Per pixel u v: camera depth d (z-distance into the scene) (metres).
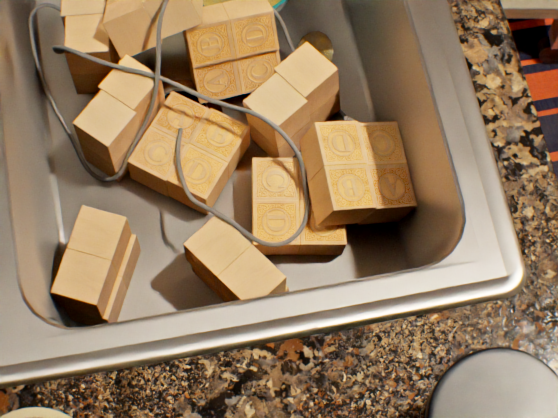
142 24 1.107
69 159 1.180
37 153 1.122
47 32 1.236
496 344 0.906
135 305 1.124
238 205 1.163
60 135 1.190
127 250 1.097
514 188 0.956
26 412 0.822
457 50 0.999
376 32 1.140
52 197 1.159
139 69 1.114
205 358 0.901
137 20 1.104
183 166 1.123
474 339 0.908
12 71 1.064
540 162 0.964
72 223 1.155
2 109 0.983
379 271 1.139
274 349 0.904
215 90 1.172
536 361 0.778
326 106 1.159
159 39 1.090
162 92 1.139
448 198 0.983
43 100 1.204
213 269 1.043
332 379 0.896
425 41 1.003
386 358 0.902
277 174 1.122
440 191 1.004
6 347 0.900
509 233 0.937
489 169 0.957
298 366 0.899
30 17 1.207
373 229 1.155
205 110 1.150
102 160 1.136
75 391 0.890
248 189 1.169
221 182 1.139
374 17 1.138
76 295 1.033
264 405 0.888
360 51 1.222
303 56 1.118
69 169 1.176
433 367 0.899
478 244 0.935
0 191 0.949
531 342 0.907
